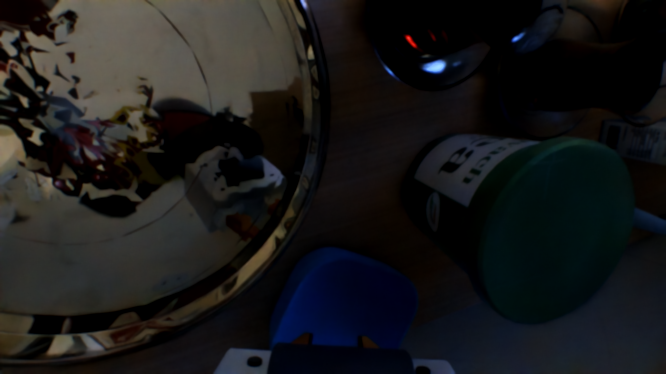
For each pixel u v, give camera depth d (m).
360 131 0.292
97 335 0.266
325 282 0.312
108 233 0.254
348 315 0.327
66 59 0.221
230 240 0.281
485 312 0.376
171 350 0.292
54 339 0.257
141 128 0.243
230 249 0.283
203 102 0.251
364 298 0.326
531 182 0.210
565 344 0.324
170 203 0.261
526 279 0.229
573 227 0.228
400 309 0.310
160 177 0.255
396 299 0.316
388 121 0.297
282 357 0.131
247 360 0.156
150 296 0.273
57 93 0.224
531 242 0.221
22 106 0.221
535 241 0.222
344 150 0.292
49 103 0.224
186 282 0.279
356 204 0.307
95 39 0.223
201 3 0.235
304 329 0.315
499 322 0.360
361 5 0.267
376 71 0.283
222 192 0.270
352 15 0.267
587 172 0.221
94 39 0.223
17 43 0.212
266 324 0.311
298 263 0.283
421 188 0.285
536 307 0.238
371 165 0.302
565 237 0.229
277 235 0.282
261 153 0.271
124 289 0.266
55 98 0.224
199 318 0.265
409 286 0.294
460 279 0.363
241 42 0.248
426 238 0.337
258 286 0.300
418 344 0.351
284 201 0.286
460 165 0.255
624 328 0.329
